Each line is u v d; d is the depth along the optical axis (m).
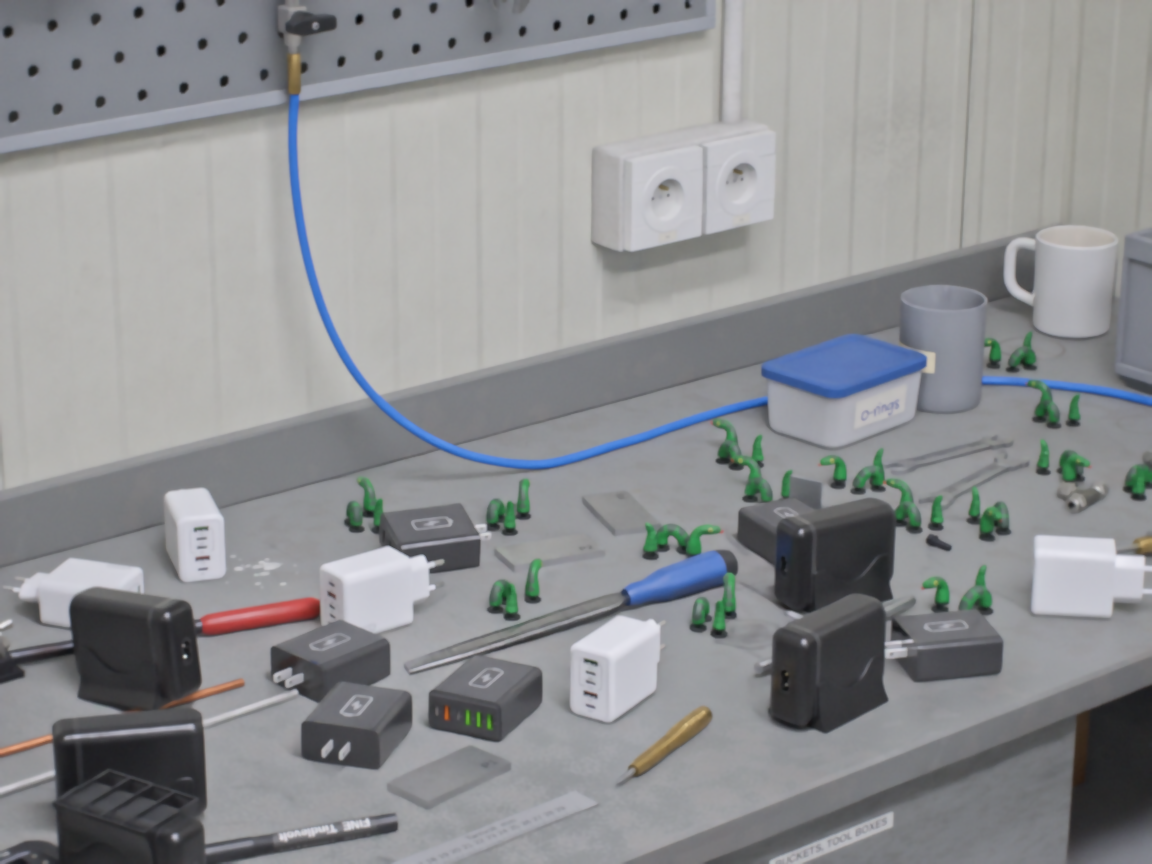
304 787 1.973
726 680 2.136
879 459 2.505
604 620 2.236
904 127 2.874
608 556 2.356
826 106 2.798
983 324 2.671
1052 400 2.672
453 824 1.924
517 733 2.052
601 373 2.682
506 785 1.977
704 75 2.686
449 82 2.501
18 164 2.257
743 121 2.708
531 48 2.521
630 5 2.580
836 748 2.032
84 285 2.325
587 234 2.649
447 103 2.506
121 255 2.340
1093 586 2.230
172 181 2.351
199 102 2.323
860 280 2.869
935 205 2.934
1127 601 2.248
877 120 2.847
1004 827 2.180
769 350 2.813
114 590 2.096
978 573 2.263
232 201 2.393
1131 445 2.603
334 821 1.927
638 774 1.986
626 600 2.246
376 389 2.544
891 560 2.277
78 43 2.238
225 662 2.161
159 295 2.373
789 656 2.036
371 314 2.517
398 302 2.532
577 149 2.614
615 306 2.696
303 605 2.226
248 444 2.448
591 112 2.612
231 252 2.407
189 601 2.267
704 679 2.137
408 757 2.016
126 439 2.392
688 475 2.528
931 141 2.905
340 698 2.033
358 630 2.142
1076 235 2.922
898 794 2.090
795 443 2.604
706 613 2.232
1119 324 2.731
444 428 2.580
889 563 2.276
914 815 2.108
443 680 2.062
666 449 2.588
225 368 2.435
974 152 2.949
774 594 2.260
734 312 2.771
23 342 2.304
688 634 2.213
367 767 1.998
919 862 2.127
